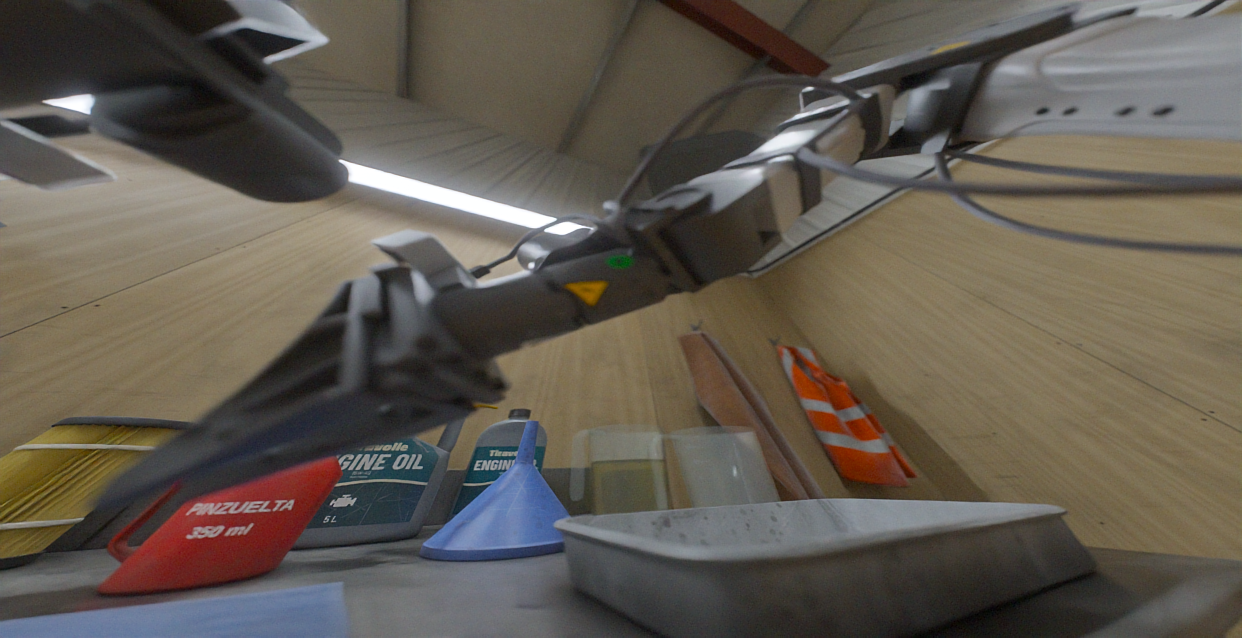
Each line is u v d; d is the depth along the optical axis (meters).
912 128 0.226
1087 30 0.150
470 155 2.271
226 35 0.114
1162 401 0.754
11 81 0.084
